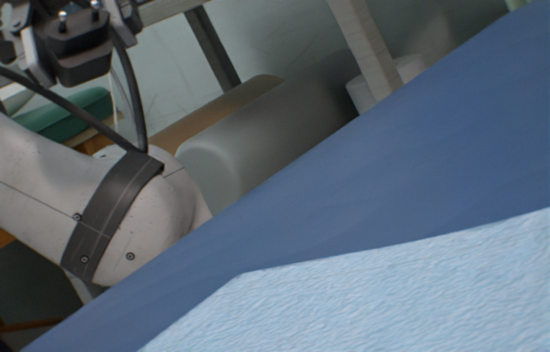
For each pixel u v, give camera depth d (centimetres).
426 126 57.0
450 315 31.6
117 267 79.9
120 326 45.8
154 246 79.3
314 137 147.2
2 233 191.1
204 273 48.0
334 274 39.0
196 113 163.4
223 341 37.6
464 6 171.0
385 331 32.5
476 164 46.8
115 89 219.3
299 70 193.3
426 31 176.5
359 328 33.6
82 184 78.8
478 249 35.2
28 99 206.7
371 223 44.9
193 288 46.4
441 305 32.6
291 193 56.1
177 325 41.0
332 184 53.6
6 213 80.1
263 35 194.2
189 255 53.3
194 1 126.3
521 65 61.7
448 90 63.5
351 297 36.3
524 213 38.5
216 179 139.0
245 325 38.2
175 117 213.8
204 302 42.3
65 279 254.1
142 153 81.3
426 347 30.1
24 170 79.0
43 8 70.9
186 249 55.1
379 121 64.5
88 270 80.2
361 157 56.5
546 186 40.2
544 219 35.2
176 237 80.4
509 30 75.3
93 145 205.5
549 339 27.3
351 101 153.5
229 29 197.7
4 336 241.6
